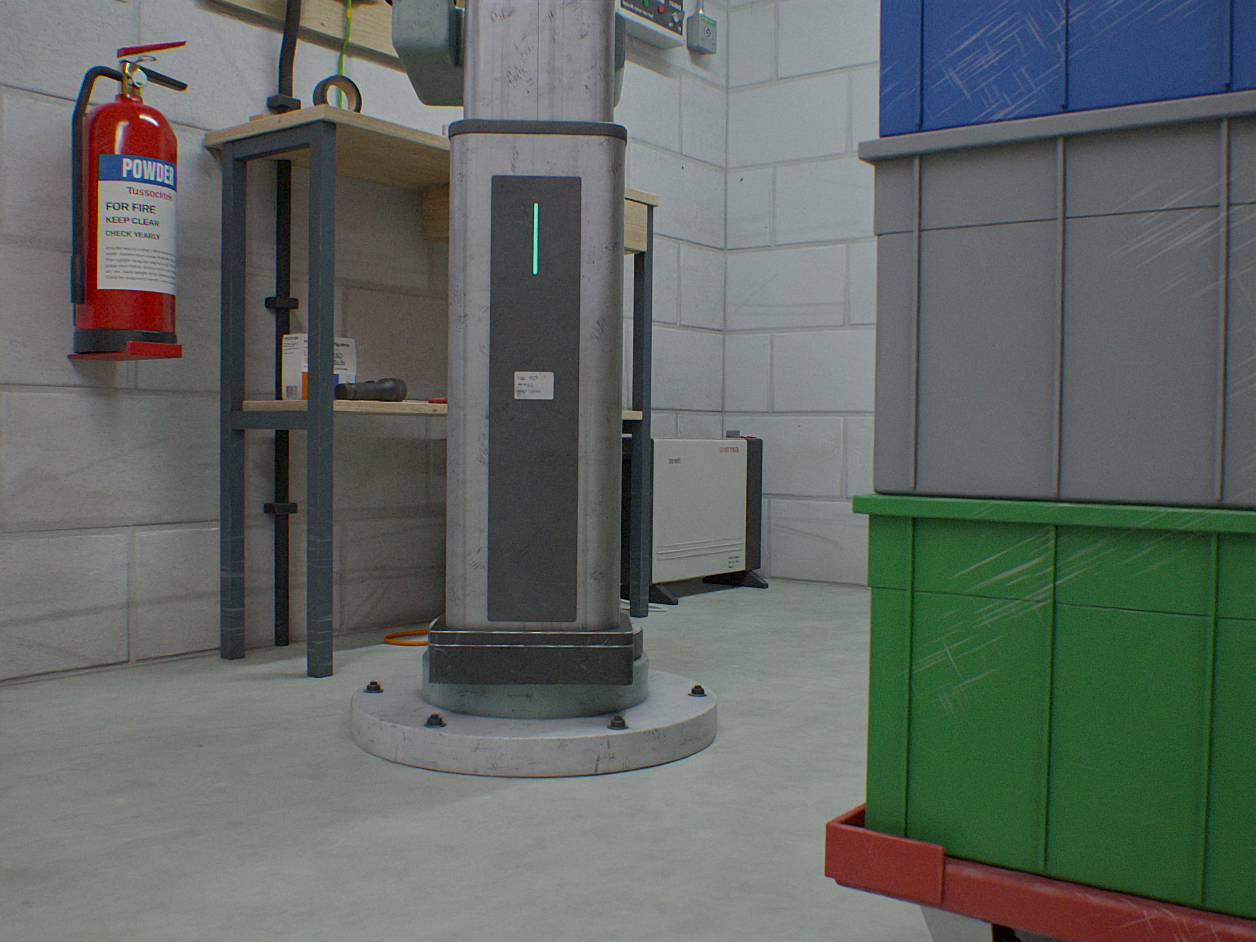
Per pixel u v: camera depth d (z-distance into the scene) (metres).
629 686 1.546
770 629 2.490
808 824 1.235
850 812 0.796
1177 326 0.658
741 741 1.572
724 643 2.316
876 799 0.772
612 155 1.458
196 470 2.099
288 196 2.192
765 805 1.298
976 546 0.729
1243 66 0.635
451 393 1.469
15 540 1.848
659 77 3.148
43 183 1.862
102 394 1.957
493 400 1.455
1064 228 0.693
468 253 1.451
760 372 3.363
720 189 3.392
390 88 2.421
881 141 0.750
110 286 1.804
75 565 1.925
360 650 2.189
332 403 1.941
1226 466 0.645
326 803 1.282
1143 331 0.669
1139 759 0.675
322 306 1.918
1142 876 0.674
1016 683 0.716
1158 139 0.661
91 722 1.612
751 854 1.144
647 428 2.622
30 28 1.833
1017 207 0.709
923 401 0.746
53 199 1.876
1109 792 0.685
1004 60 0.710
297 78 2.240
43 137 1.859
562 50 1.461
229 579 2.070
